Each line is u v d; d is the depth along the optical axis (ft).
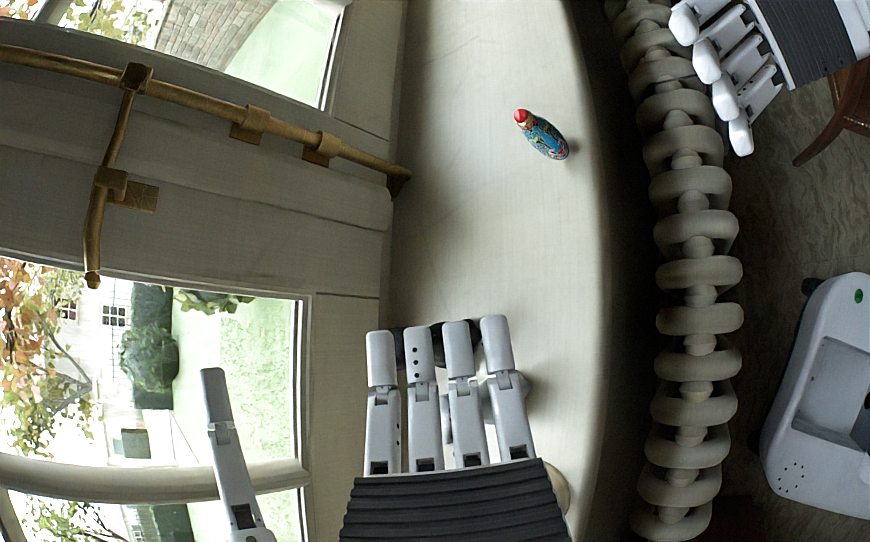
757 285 2.457
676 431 1.150
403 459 1.280
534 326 1.026
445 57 1.452
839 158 1.721
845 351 1.253
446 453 1.153
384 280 1.450
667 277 1.301
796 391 1.327
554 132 0.901
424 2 1.632
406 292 1.401
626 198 1.846
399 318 1.406
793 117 2.156
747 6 0.345
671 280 1.281
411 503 0.347
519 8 1.209
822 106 1.830
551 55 1.094
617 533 1.918
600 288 0.916
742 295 2.566
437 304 1.288
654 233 1.424
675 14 0.359
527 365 1.019
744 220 2.627
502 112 1.211
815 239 1.985
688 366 1.143
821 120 1.867
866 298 0.966
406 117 1.561
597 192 0.962
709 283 1.159
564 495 0.823
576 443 0.864
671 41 1.319
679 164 1.302
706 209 1.229
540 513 0.297
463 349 0.583
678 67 1.286
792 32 0.285
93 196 0.569
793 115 2.153
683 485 1.027
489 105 1.255
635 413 1.895
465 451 0.461
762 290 2.408
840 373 1.248
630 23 1.482
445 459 1.151
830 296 1.241
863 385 1.002
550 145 0.909
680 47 1.328
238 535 0.290
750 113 0.426
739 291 2.596
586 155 0.984
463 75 1.364
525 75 1.161
